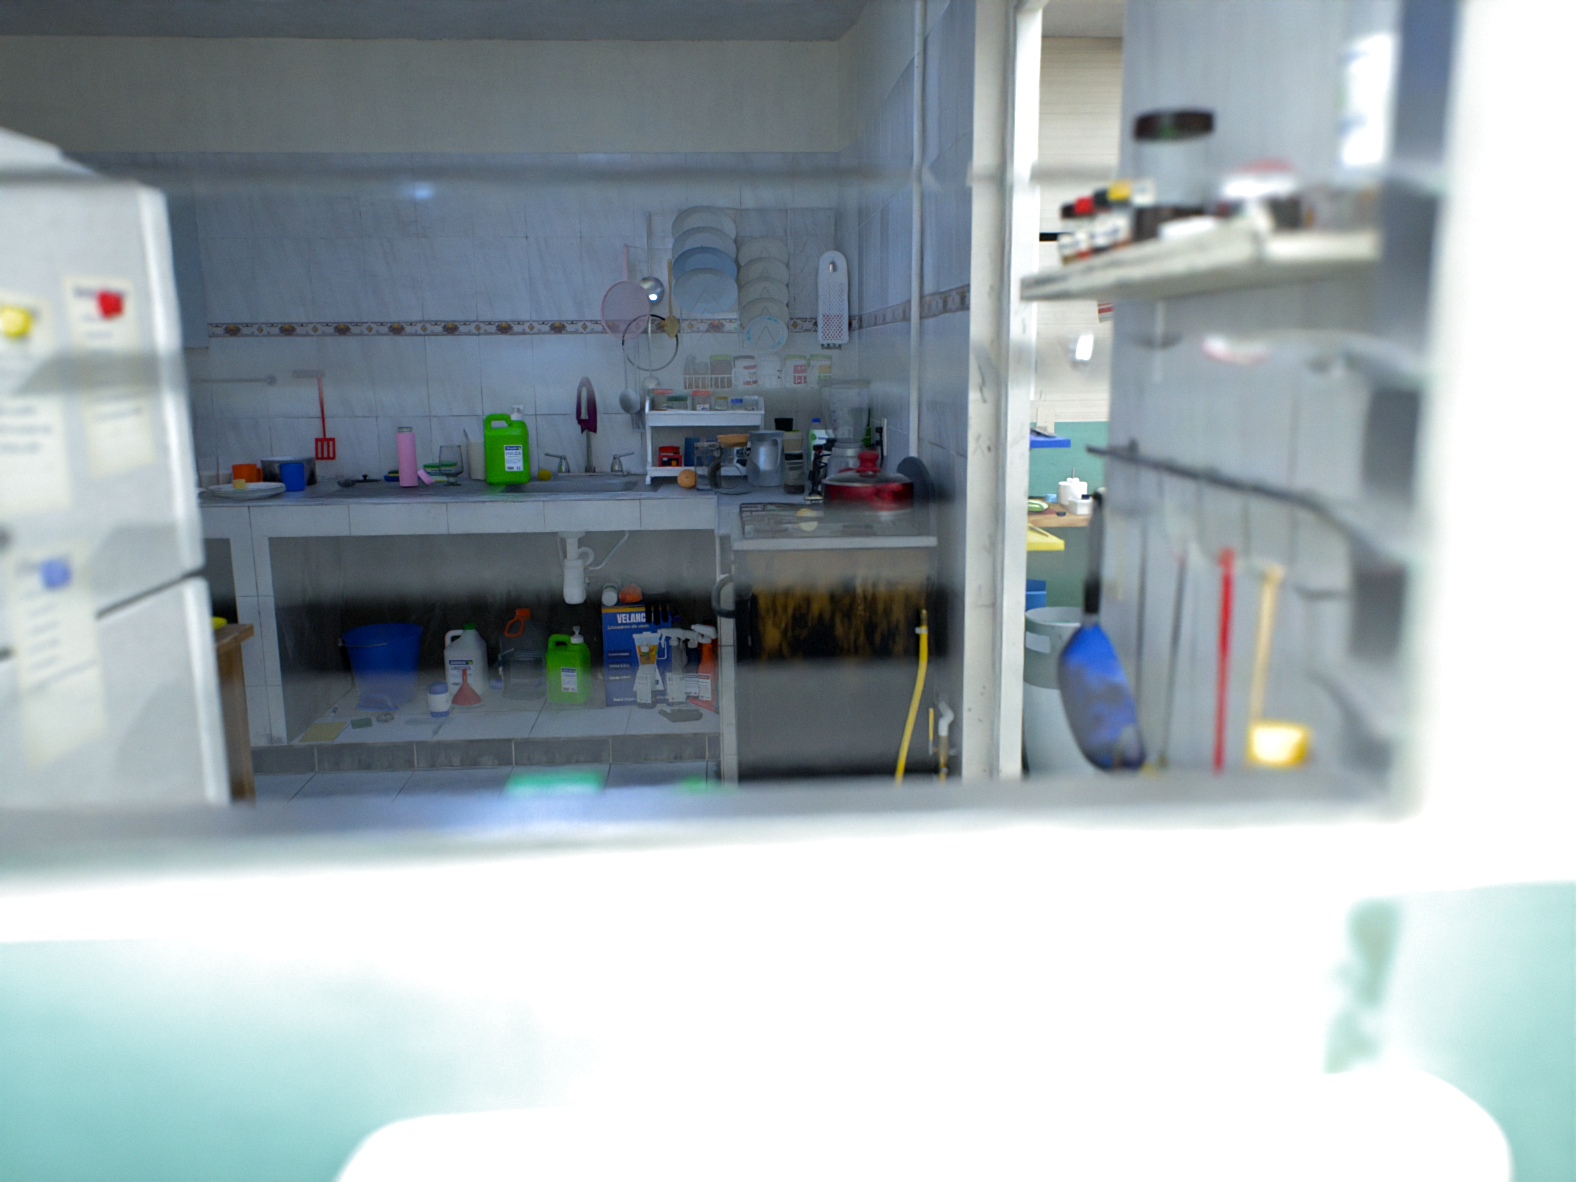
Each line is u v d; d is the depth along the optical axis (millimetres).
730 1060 627
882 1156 602
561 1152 595
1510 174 591
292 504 3917
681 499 3990
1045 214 4595
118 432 1154
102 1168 618
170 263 1274
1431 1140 618
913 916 617
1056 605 4894
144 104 4338
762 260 4457
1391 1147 617
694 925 611
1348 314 991
